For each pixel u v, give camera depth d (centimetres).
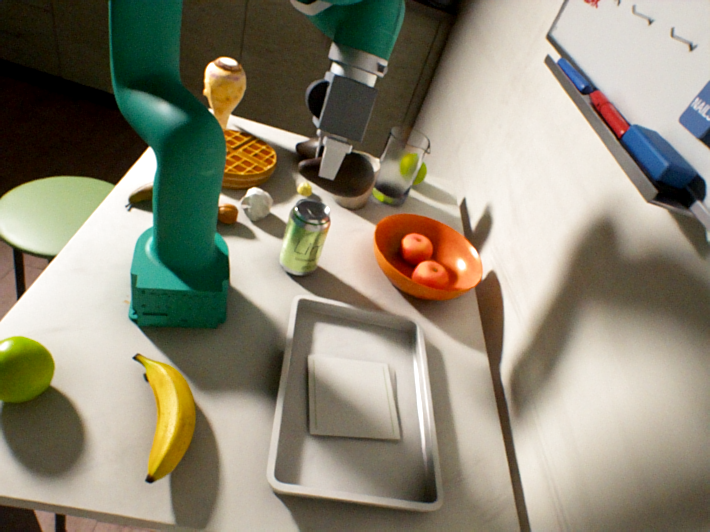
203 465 52.3
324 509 52.6
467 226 113.0
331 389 63.4
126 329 62.0
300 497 52.8
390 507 54.4
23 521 62.5
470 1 174.8
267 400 60.4
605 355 54.5
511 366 75.0
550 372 64.2
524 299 76.7
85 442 50.5
